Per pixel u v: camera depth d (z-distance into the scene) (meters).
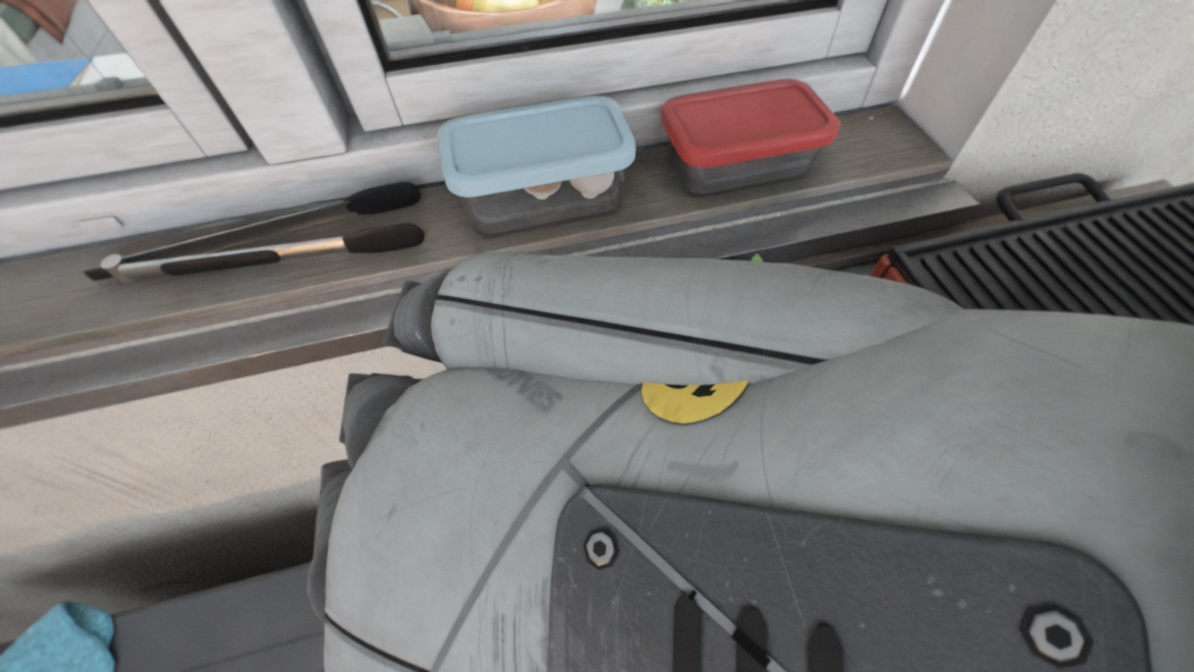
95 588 0.883
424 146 0.509
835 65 0.573
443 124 0.476
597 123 0.479
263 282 0.472
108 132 0.448
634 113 0.539
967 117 0.535
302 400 0.607
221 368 0.469
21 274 0.481
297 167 0.493
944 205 0.565
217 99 0.454
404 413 0.065
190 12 0.379
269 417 0.617
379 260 0.485
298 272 0.478
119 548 0.788
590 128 0.475
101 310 0.456
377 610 0.058
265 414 0.611
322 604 0.070
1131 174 0.671
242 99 0.434
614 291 0.058
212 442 0.629
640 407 0.051
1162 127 0.607
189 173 0.483
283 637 0.610
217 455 0.654
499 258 0.069
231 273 0.478
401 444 0.062
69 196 0.467
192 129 0.463
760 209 0.542
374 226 0.511
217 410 0.582
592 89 0.529
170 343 0.476
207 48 0.399
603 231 0.506
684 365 0.052
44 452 0.564
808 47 0.553
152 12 0.391
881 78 0.583
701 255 0.528
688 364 0.052
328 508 0.090
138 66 0.416
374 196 0.503
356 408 0.075
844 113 0.652
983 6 0.492
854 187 0.548
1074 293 0.448
